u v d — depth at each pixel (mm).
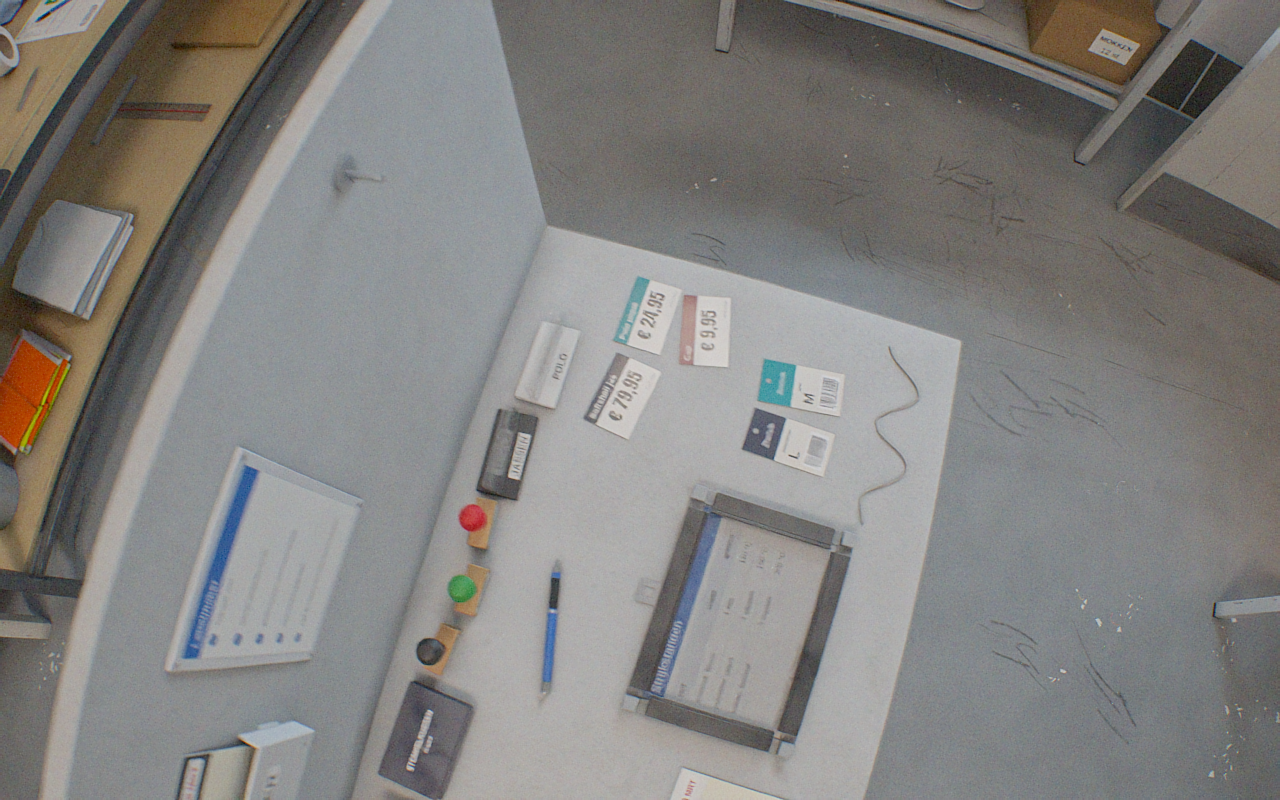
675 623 702
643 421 770
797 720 665
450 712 662
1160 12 1688
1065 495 1564
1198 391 1646
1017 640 1464
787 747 657
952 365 791
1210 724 1376
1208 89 1817
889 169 1830
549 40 1964
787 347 796
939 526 1546
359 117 385
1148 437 1607
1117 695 1415
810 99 1899
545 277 821
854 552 728
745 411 774
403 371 558
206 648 353
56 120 1058
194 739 353
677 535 734
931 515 739
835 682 688
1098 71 1579
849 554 725
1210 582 1489
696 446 762
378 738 666
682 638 698
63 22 1038
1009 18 1648
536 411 773
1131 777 1350
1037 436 1609
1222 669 1418
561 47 1954
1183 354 1678
